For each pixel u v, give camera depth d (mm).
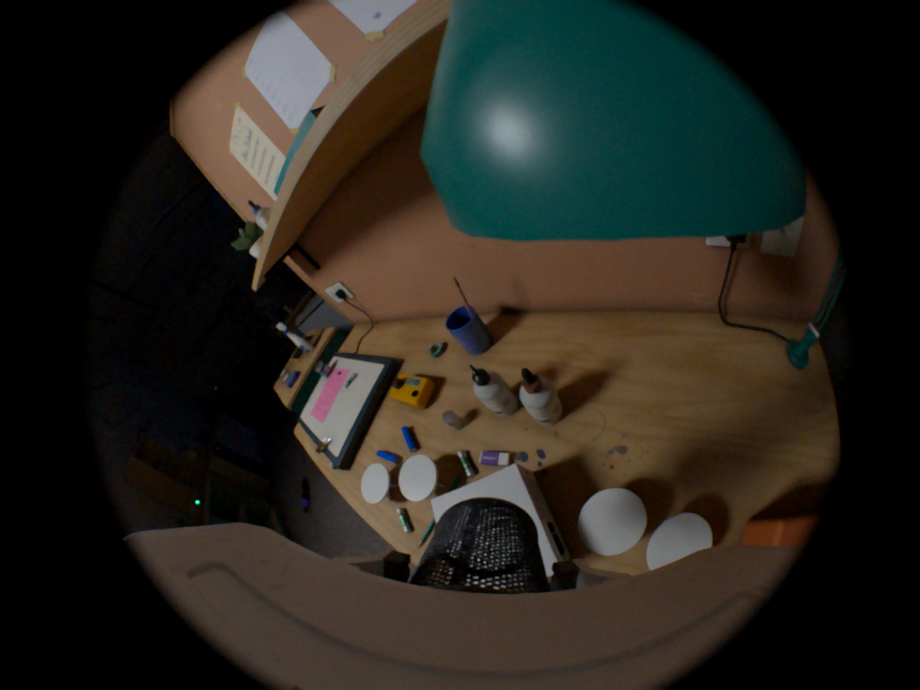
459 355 579
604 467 286
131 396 974
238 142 268
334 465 540
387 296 740
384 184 368
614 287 384
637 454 269
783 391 145
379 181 364
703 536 125
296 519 1519
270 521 1508
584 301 449
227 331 3906
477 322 494
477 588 61
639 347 356
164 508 587
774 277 155
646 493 230
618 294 392
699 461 206
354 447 557
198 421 2488
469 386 507
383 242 520
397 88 115
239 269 3974
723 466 177
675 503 197
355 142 199
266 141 280
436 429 482
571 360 419
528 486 265
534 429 380
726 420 205
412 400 513
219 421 2313
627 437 291
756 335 216
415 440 492
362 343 910
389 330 846
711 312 297
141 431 887
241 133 244
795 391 125
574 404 369
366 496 402
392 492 436
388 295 733
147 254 1091
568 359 423
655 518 202
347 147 197
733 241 163
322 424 664
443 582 71
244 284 4157
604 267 359
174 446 1384
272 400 3710
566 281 426
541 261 412
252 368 4202
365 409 591
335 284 789
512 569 80
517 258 429
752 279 193
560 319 487
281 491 1881
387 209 424
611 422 318
